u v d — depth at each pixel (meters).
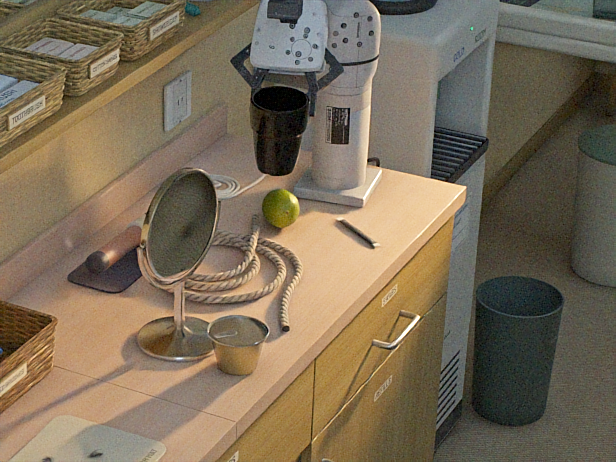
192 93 3.190
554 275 4.489
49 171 2.826
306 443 2.759
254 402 2.513
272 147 2.466
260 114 2.442
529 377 3.837
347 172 3.044
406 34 3.247
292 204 2.940
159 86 3.077
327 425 2.823
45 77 2.505
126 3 2.799
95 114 2.909
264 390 2.540
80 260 2.886
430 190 3.094
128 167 3.049
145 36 2.655
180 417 2.482
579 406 3.965
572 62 5.259
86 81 2.538
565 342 4.204
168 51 2.704
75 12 2.720
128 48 2.643
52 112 2.486
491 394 3.881
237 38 3.295
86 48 2.604
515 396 3.860
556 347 4.185
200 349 2.621
